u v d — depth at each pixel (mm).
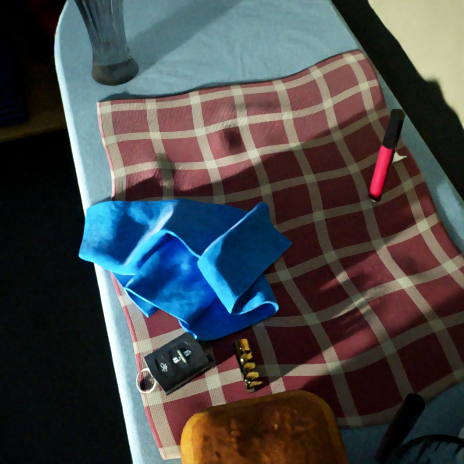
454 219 622
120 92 743
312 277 586
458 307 563
